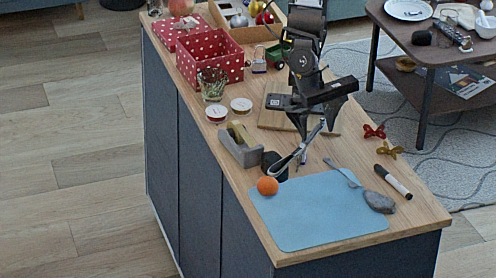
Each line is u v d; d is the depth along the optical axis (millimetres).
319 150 2358
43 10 4743
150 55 2934
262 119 2454
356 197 2197
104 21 4653
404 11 3842
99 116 3937
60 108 3984
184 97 2576
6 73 4219
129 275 3133
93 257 3205
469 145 3790
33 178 3571
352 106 2532
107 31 4567
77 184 3545
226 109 2475
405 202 2187
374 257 2134
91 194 3495
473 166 3669
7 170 3611
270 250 2043
